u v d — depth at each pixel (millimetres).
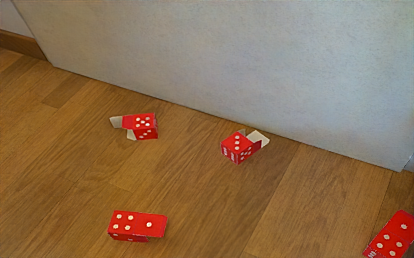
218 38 744
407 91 646
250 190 841
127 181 881
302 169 864
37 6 932
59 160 935
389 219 774
